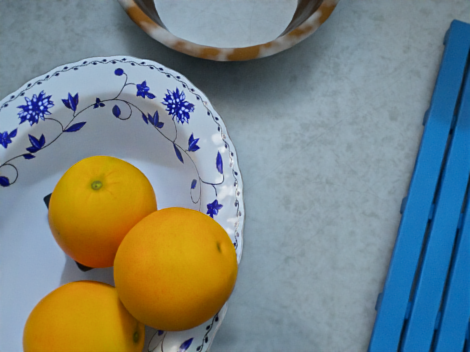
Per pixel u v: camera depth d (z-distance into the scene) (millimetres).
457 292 379
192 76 429
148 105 376
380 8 451
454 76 422
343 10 450
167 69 371
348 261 395
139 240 291
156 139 396
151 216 304
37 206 389
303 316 384
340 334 382
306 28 387
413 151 419
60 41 433
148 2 432
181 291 282
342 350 379
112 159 333
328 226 402
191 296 283
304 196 407
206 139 362
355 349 379
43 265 381
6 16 437
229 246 302
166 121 378
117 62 372
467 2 456
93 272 381
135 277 286
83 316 312
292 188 408
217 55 379
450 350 368
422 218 392
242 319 382
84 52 431
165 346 330
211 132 362
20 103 363
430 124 411
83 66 370
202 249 286
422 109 429
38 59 428
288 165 413
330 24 446
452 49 428
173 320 289
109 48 433
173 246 284
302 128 421
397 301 375
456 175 401
